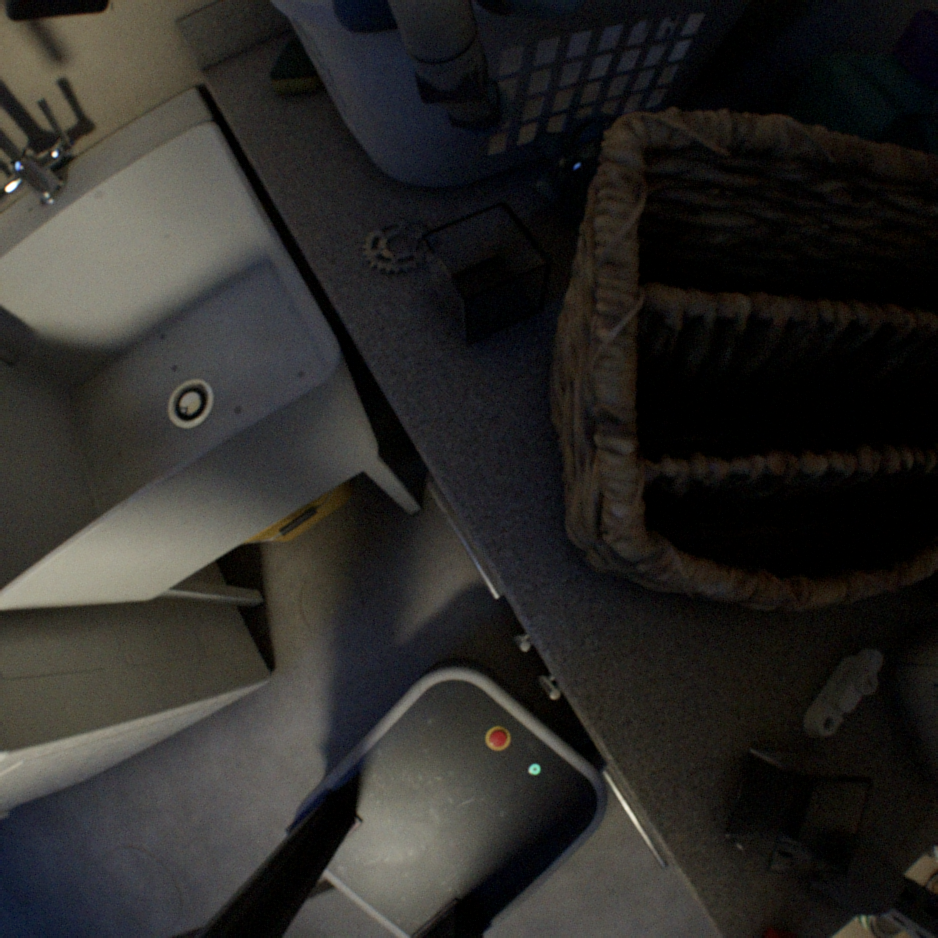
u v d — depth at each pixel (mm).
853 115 302
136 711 670
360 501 1336
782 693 392
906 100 260
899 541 357
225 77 569
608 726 392
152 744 1132
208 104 646
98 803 1159
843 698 366
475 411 449
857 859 309
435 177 483
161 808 1162
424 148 432
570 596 415
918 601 404
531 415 448
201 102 585
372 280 480
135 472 790
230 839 1147
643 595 413
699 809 373
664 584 354
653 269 333
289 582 1294
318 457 649
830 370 314
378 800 947
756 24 450
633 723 391
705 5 340
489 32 307
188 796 1171
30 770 542
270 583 1294
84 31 430
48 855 1114
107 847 1130
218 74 572
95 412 816
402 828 934
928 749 351
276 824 1158
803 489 313
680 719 391
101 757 821
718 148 213
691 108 535
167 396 818
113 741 706
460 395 453
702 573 287
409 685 1236
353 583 1291
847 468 278
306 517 1084
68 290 662
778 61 450
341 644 1259
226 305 853
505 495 433
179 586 866
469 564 1297
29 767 519
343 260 486
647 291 242
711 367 316
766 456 277
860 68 279
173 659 847
